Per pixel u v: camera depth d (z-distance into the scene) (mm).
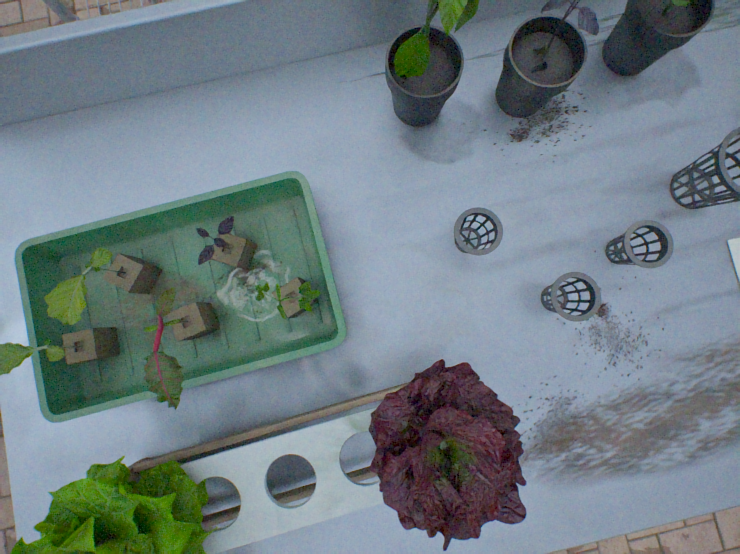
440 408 273
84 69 402
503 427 288
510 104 432
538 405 421
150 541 281
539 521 408
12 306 435
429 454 282
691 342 427
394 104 431
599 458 414
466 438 276
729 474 413
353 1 396
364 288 435
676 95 458
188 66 432
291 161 452
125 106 460
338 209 445
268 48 433
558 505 410
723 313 431
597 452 415
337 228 443
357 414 338
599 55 464
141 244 440
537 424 419
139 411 422
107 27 363
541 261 438
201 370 413
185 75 445
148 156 453
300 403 422
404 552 405
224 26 390
